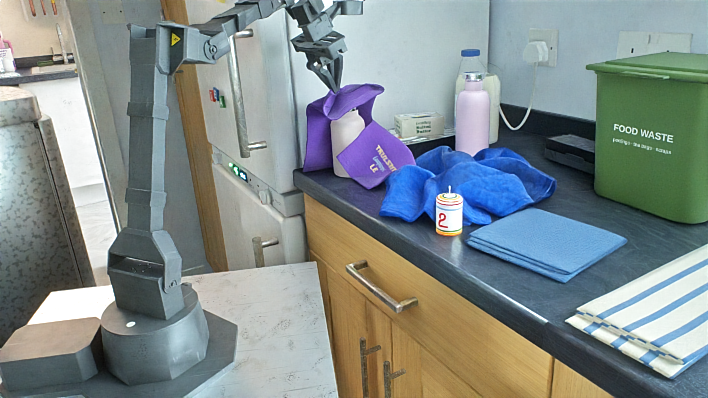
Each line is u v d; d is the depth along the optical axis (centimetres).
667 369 49.6
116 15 202.7
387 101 125.9
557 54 122.6
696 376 49.6
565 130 123.4
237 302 85.2
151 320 66.9
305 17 93.9
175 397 64.1
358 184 104.6
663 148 78.7
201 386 66.1
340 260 109.2
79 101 340.0
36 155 200.1
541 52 123.0
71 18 196.8
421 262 78.2
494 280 67.7
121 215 225.2
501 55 137.7
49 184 205.6
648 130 80.1
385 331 98.5
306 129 117.3
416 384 92.6
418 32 124.7
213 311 83.1
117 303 70.1
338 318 118.7
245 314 81.8
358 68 119.4
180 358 67.6
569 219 81.1
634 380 50.1
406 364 94.1
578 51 117.7
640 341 52.9
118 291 69.0
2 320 202.4
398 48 123.2
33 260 206.6
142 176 65.8
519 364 67.2
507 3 132.1
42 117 204.6
